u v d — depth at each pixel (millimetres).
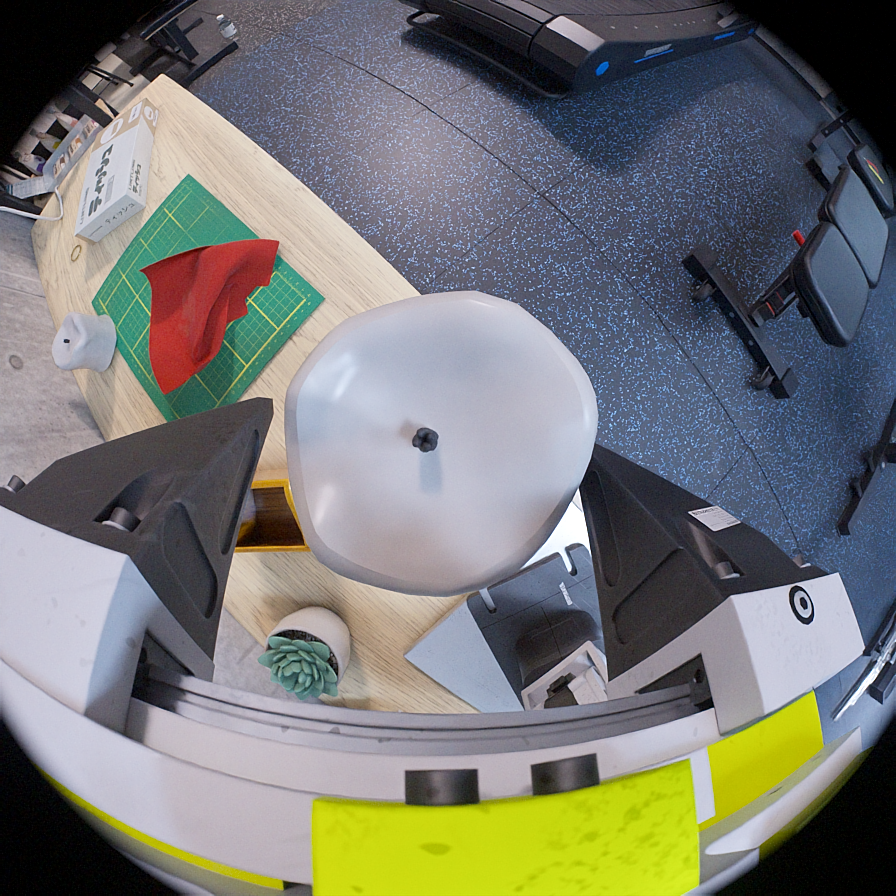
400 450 94
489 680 398
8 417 248
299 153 1053
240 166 382
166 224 383
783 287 907
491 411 89
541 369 85
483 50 1015
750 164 1018
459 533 91
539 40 730
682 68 991
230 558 74
